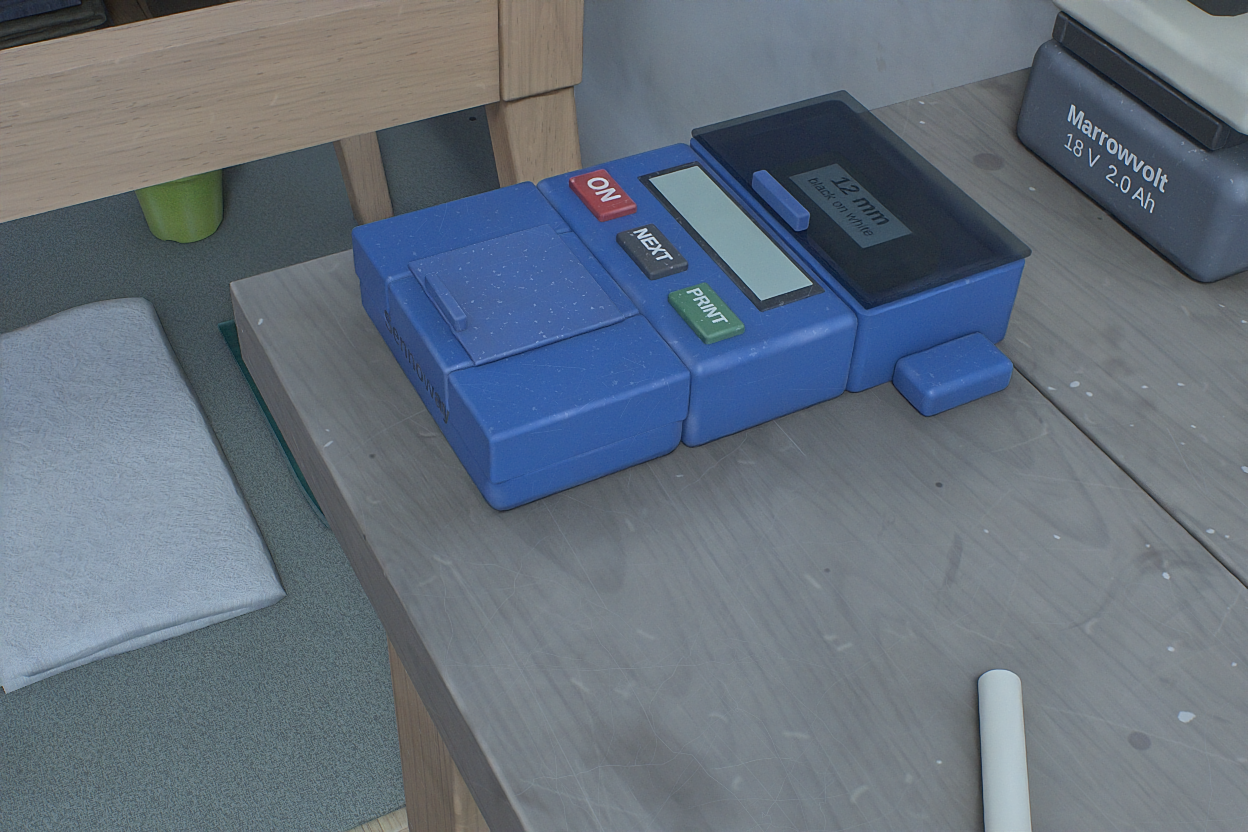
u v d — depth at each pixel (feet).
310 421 1.534
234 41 2.130
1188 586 1.415
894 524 1.459
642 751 1.260
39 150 2.092
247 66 2.165
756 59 3.360
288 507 3.409
